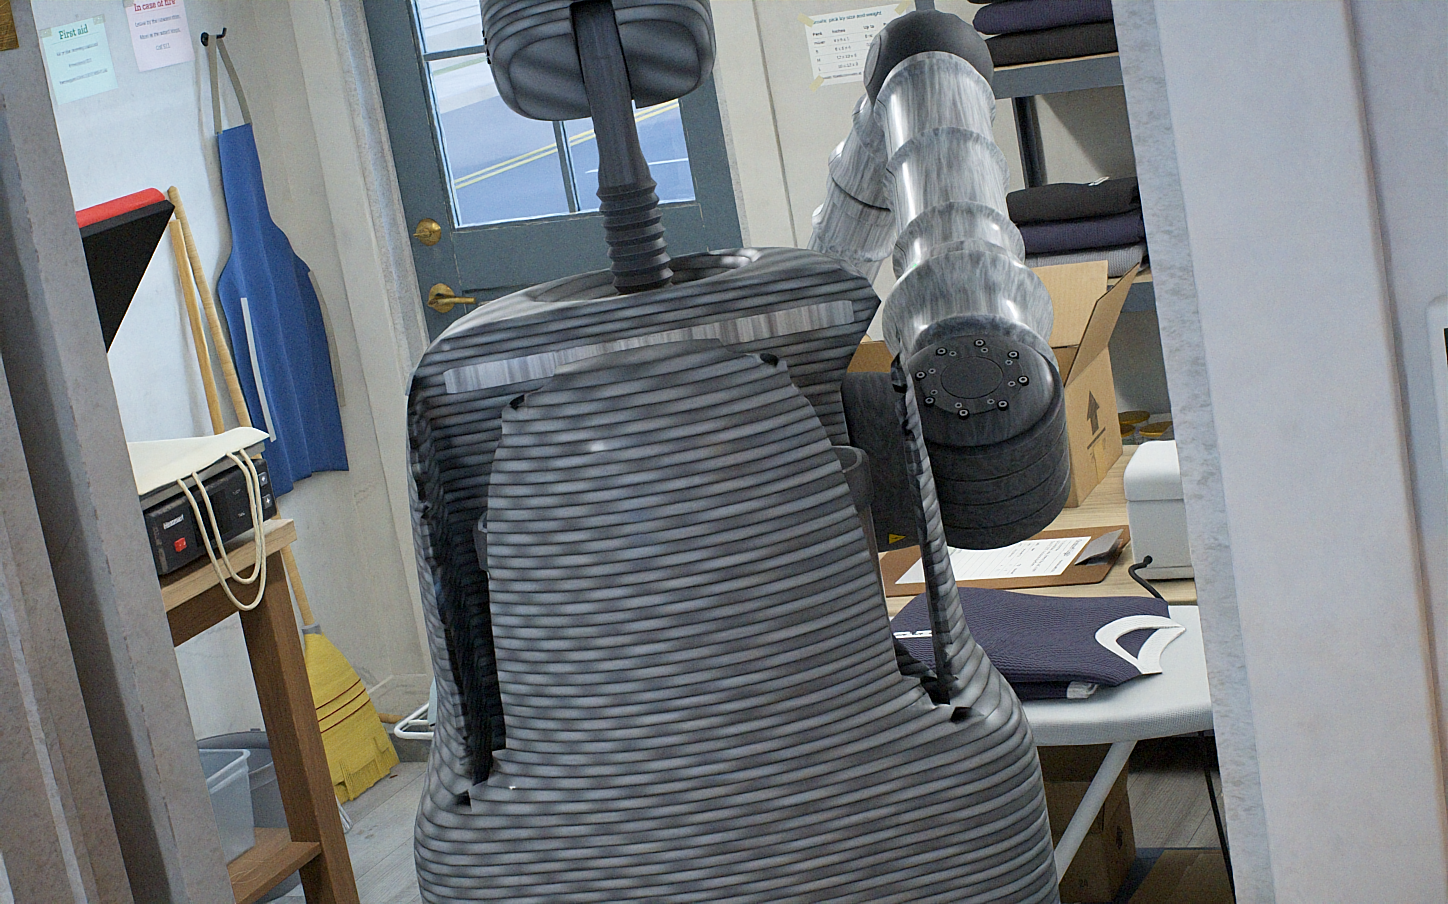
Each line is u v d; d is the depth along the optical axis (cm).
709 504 159.6
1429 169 125.7
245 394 551.3
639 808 162.7
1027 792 168.2
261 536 444.8
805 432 161.9
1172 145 130.6
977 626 281.2
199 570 434.9
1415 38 124.2
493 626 165.1
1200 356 133.0
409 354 575.3
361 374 582.1
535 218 562.3
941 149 214.5
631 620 160.5
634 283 186.1
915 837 165.0
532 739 165.1
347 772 551.5
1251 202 128.0
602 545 160.1
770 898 164.0
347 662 560.1
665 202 548.7
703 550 159.8
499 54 182.4
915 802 164.6
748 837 162.8
